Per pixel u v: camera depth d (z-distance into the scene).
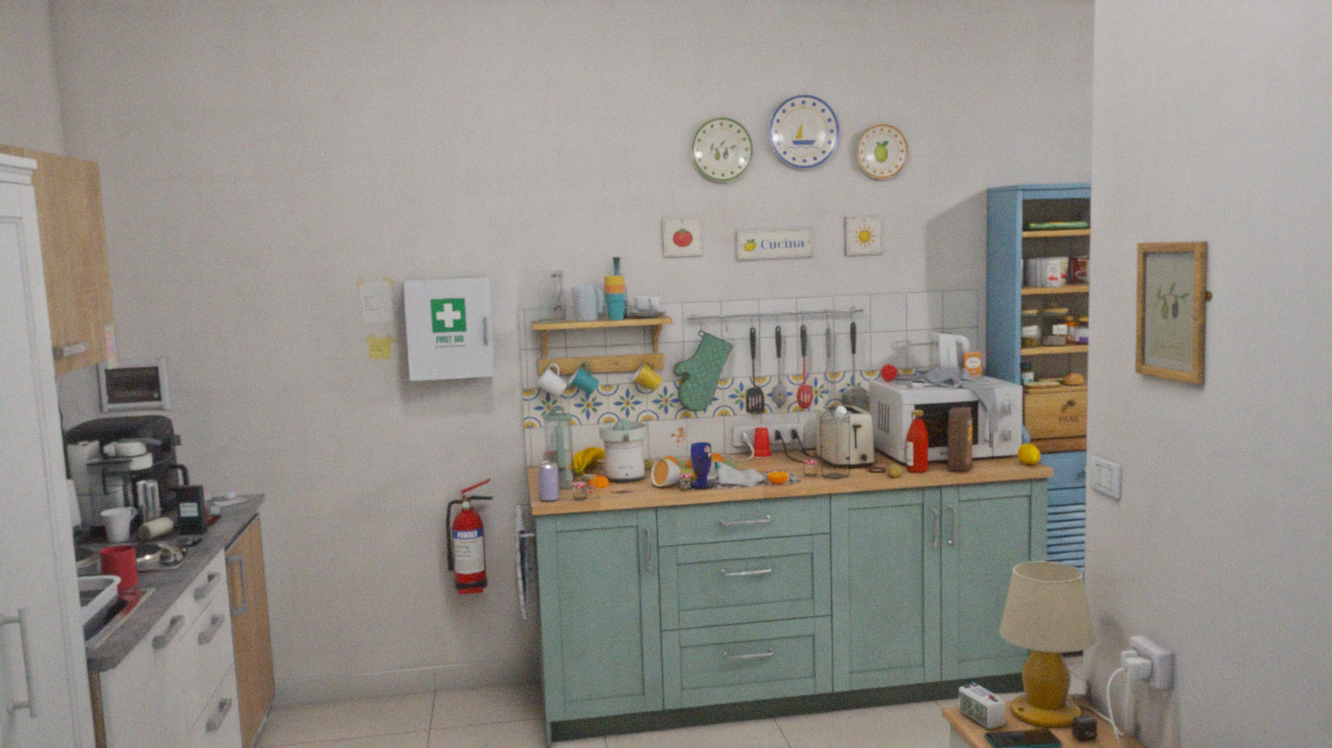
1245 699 2.039
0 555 1.924
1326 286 1.783
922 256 4.215
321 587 3.992
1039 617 2.403
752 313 4.085
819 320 4.168
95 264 3.022
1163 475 2.255
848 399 4.157
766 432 4.083
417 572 4.044
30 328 2.107
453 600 4.080
